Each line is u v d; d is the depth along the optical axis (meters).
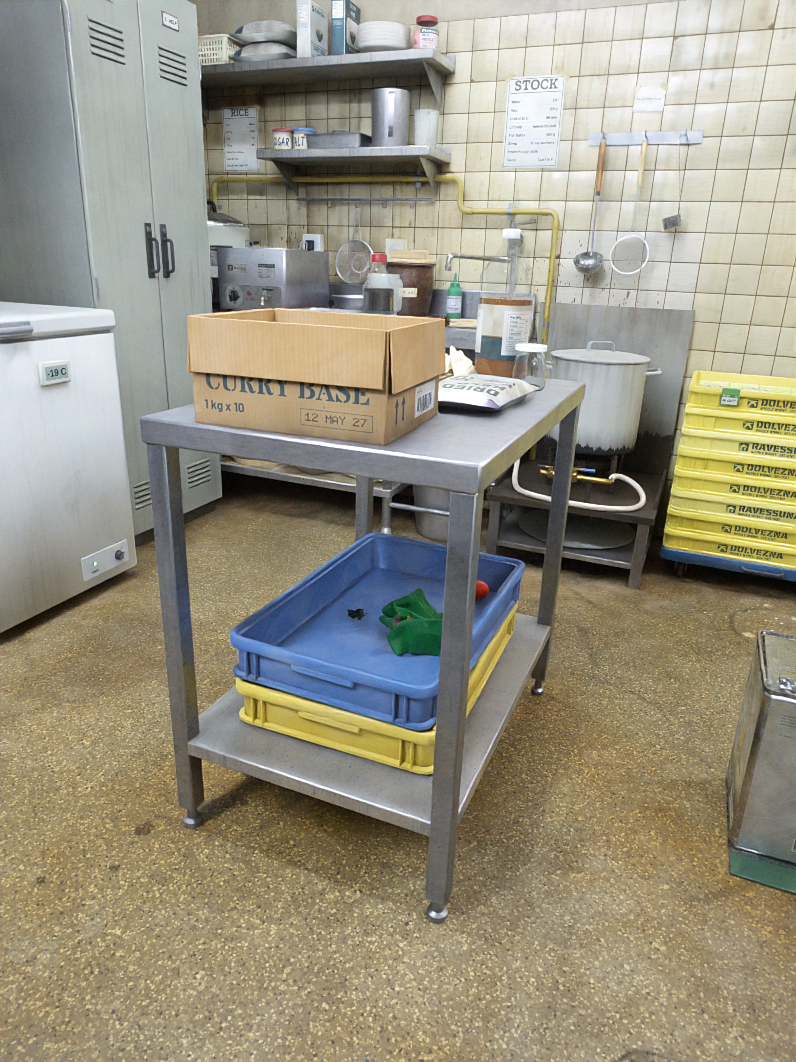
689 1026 1.035
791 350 2.542
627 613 2.266
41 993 1.048
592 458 2.733
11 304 2.159
